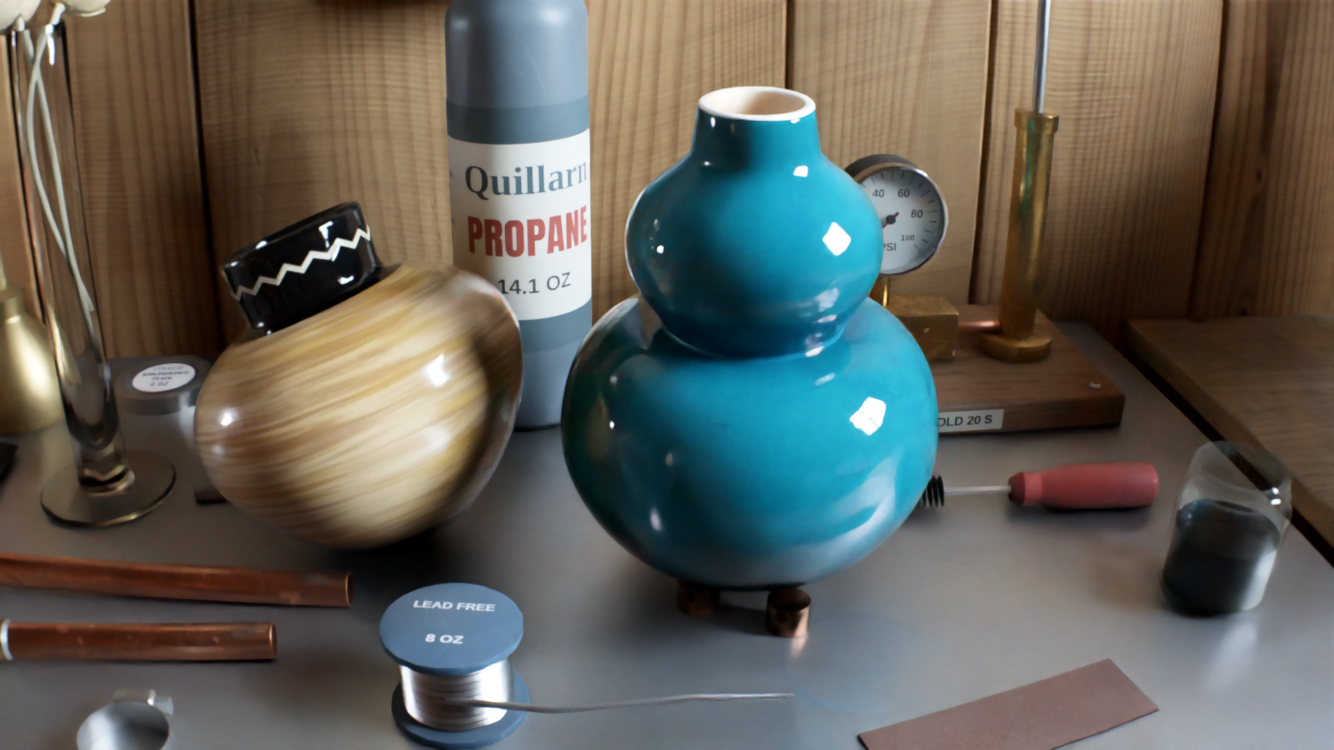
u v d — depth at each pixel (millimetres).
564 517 570
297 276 475
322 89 688
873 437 439
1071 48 731
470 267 614
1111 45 732
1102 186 774
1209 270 811
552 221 601
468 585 447
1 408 622
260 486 460
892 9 709
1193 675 448
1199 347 769
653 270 437
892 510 455
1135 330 802
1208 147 772
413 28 680
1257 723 415
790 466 429
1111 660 459
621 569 530
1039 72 641
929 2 709
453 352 470
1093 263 797
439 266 514
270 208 714
